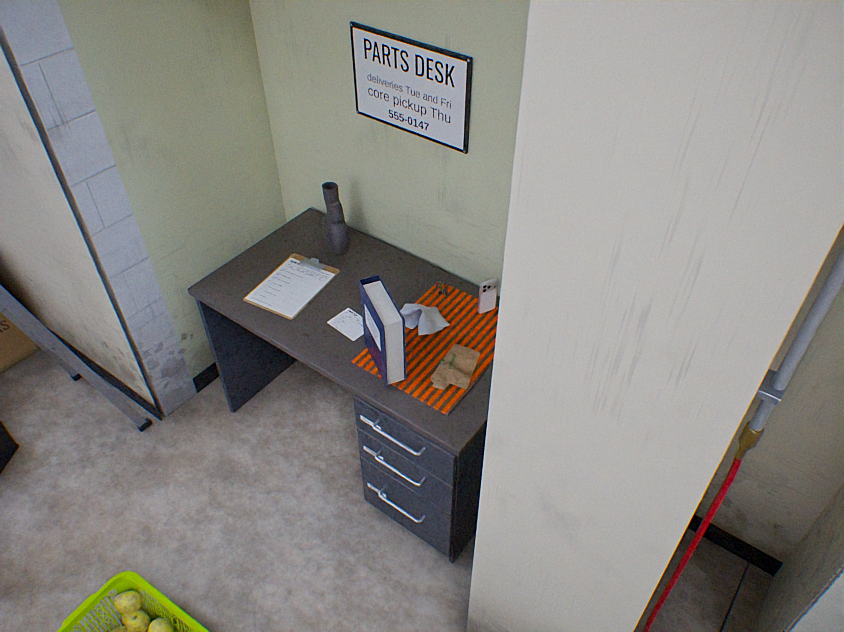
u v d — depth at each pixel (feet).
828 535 6.480
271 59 8.658
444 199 8.201
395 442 7.180
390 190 8.697
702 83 2.707
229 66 8.473
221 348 9.383
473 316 8.188
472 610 7.098
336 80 8.170
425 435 7.012
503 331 4.288
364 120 8.266
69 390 10.536
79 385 10.609
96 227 7.886
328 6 7.594
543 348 4.152
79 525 8.887
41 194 7.830
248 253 9.070
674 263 3.253
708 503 8.416
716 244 3.065
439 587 8.306
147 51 7.500
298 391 10.540
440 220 8.451
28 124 6.929
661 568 4.693
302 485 9.330
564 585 5.638
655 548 4.606
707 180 2.921
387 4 7.095
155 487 9.300
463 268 8.696
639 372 3.786
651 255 3.305
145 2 7.252
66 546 8.675
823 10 2.333
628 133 3.018
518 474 5.112
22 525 8.885
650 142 2.980
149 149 8.031
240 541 8.731
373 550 8.649
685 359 3.540
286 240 9.279
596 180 3.254
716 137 2.794
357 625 7.974
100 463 9.576
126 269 8.472
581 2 2.816
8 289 11.202
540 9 2.940
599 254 3.491
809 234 2.789
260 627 7.953
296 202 10.105
